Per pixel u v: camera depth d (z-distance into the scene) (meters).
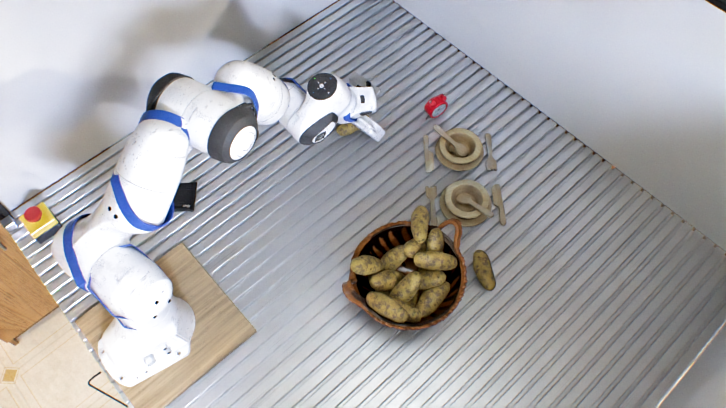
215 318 1.415
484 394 1.338
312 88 1.390
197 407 1.330
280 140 1.681
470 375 1.358
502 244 1.518
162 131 1.012
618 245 1.513
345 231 1.540
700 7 1.165
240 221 1.557
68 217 1.569
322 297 1.454
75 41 1.383
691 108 1.323
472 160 1.601
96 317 1.419
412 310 1.333
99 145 1.648
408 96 1.753
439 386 1.347
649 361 1.369
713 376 1.124
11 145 1.447
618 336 1.405
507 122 1.704
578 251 1.507
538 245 1.515
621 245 1.514
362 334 1.408
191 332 1.391
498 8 1.600
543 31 1.526
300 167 1.648
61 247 1.092
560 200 1.592
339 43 1.858
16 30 1.266
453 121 1.707
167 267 1.480
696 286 1.457
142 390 1.335
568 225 1.549
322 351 1.389
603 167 1.627
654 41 1.292
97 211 1.060
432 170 1.620
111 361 1.328
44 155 1.538
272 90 1.176
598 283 1.463
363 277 1.411
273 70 1.811
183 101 1.065
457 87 1.783
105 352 1.370
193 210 1.567
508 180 1.610
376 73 1.797
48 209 1.520
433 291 1.366
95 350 1.380
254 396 1.340
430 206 1.565
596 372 1.358
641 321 1.415
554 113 1.684
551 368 1.364
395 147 1.680
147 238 1.539
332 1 1.937
